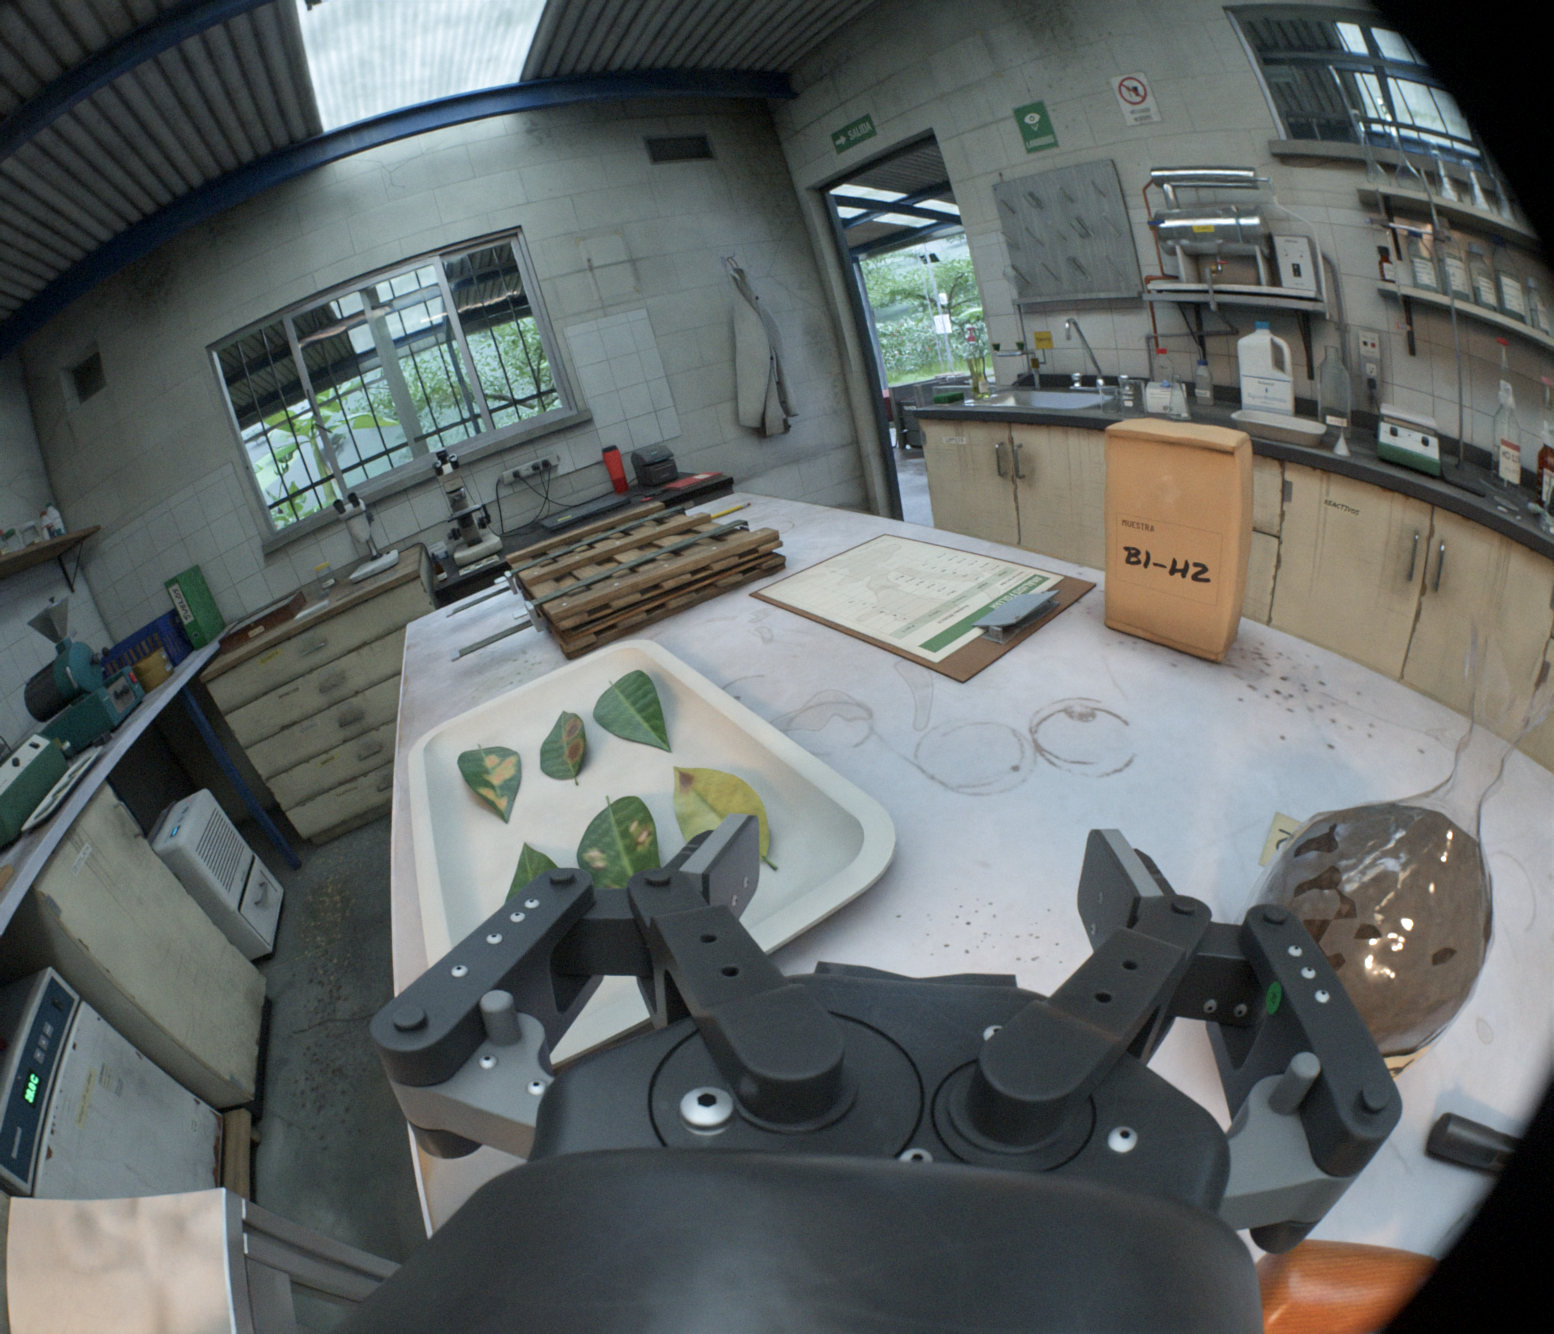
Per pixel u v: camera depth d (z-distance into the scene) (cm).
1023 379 193.5
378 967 145.8
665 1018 8.8
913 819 33.1
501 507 252.7
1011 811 31.0
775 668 53.5
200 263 155.2
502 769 49.2
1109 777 30.1
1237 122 58.1
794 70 189.0
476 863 39.6
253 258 166.2
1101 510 132.8
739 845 13.3
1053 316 166.9
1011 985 6.9
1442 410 45.7
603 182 212.9
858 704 45.0
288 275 176.7
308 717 189.0
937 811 33.0
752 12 134.9
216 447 190.2
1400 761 18.1
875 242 545.0
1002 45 104.9
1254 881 19.7
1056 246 147.1
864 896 29.5
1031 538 161.4
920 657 47.7
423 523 240.5
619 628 68.0
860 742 41.0
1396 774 17.8
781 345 267.7
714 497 224.2
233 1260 13.2
